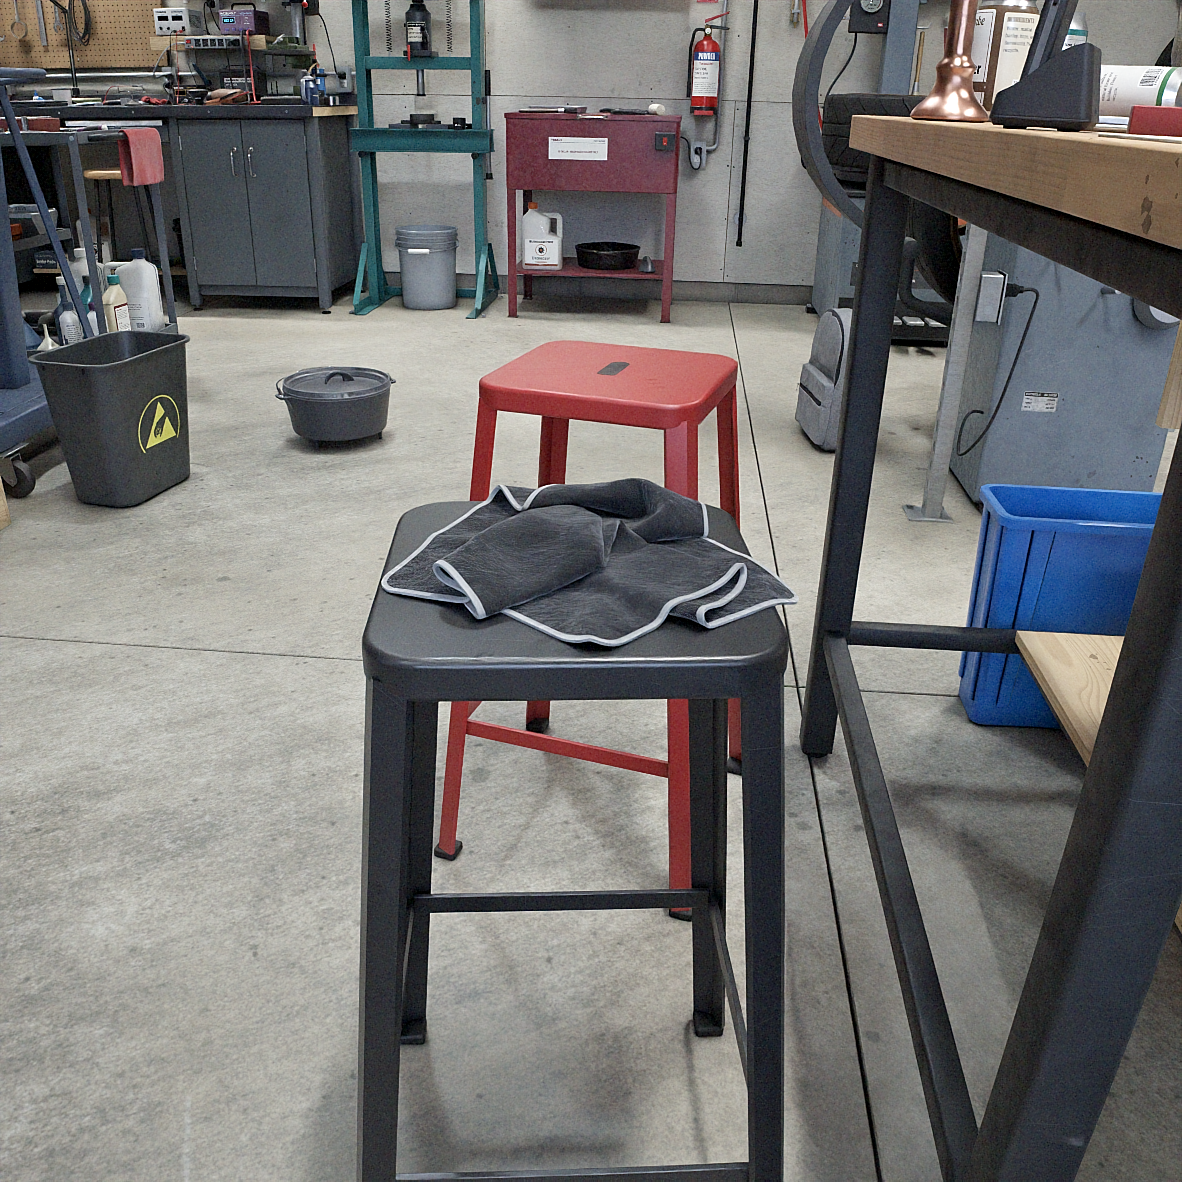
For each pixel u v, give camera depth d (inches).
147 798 60.09
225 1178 38.81
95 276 125.98
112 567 89.00
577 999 47.38
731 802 61.00
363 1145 29.40
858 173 168.36
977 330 105.96
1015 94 27.39
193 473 111.09
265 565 89.95
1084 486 102.97
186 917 51.46
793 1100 42.61
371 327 180.97
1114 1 179.66
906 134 38.42
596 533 27.44
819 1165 39.89
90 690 70.73
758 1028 28.27
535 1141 40.70
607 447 121.56
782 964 28.16
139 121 177.90
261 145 179.20
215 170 181.70
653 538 29.43
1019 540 62.25
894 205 50.69
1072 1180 24.82
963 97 37.84
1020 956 50.07
